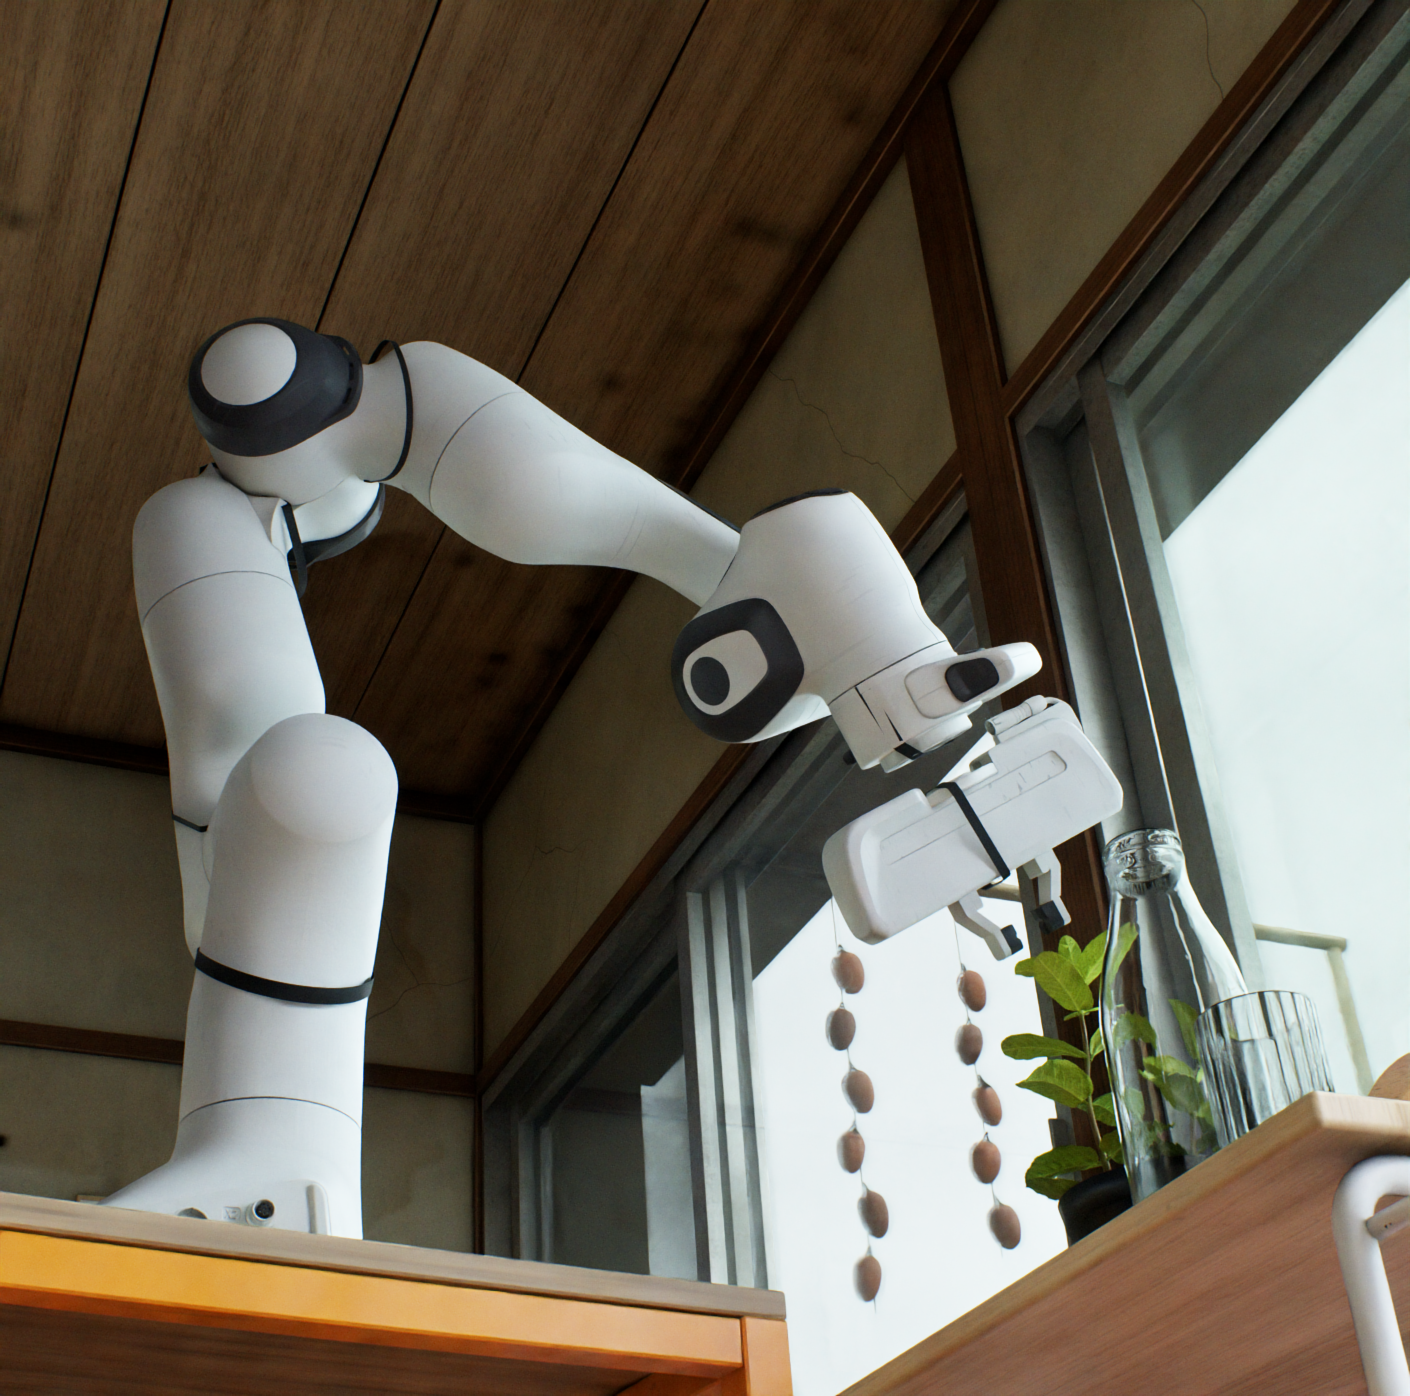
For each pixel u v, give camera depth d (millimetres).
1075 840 1896
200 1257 945
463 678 3550
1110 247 2026
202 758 1357
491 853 3783
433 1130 3505
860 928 1250
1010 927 1269
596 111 2544
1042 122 2236
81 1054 3326
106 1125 3277
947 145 2428
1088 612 2034
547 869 3444
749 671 1297
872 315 2580
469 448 1397
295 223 2664
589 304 2823
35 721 3575
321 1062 1212
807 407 2728
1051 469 2135
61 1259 911
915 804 1254
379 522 3185
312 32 2416
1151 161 2003
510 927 3586
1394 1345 863
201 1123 1183
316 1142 1182
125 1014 3395
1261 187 1835
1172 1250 1030
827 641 1276
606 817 3205
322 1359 1098
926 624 1284
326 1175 1172
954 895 1256
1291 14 1794
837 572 1268
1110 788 1302
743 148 2609
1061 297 2128
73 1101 3277
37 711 3550
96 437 2979
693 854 2860
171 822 3627
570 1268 1038
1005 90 2335
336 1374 1123
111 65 2433
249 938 1232
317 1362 1102
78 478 3051
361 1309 972
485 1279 1011
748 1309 1079
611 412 3010
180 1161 1155
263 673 1349
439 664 3511
